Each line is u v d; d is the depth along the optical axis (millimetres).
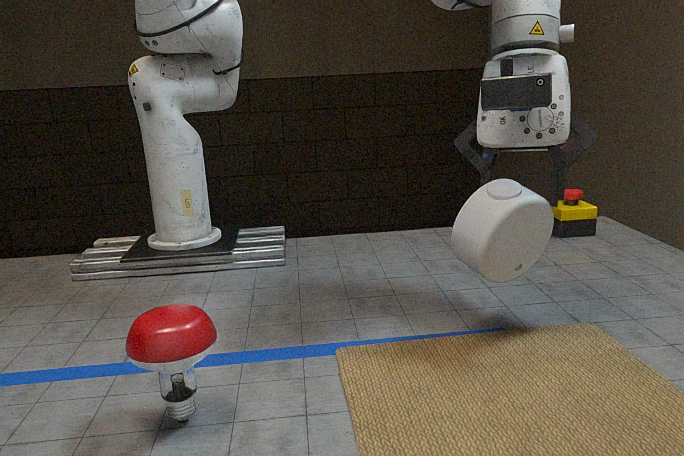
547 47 637
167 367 480
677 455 454
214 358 652
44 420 548
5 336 736
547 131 620
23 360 670
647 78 2014
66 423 542
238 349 671
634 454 457
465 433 492
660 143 1966
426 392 557
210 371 624
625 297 766
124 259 911
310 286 857
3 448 509
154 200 949
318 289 844
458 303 771
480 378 577
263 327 726
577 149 619
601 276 843
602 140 2335
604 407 520
